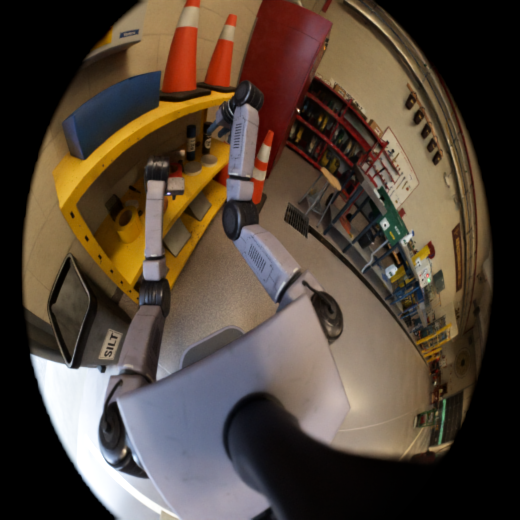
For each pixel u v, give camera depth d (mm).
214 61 415
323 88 1919
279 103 1028
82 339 185
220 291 1078
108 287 579
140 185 583
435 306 3338
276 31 482
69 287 226
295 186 2148
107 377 475
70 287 233
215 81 505
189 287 998
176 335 837
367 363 1325
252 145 331
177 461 69
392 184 2432
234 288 1129
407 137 1396
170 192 411
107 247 400
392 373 1454
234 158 342
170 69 247
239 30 444
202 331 918
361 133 2184
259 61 755
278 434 59
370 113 1723
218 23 290
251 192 386
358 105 1761
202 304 990
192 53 242
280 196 1856
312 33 403
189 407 100
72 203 90
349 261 1939
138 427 67
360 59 952
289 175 2241
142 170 596
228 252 1234
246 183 362
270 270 327
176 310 899
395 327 1971
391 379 1394
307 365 158
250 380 131
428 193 1679
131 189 540
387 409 1137
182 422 91
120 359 157
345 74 1426
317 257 1645
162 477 52
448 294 2341
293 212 1968
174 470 62
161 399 92
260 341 152
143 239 495
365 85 1338
